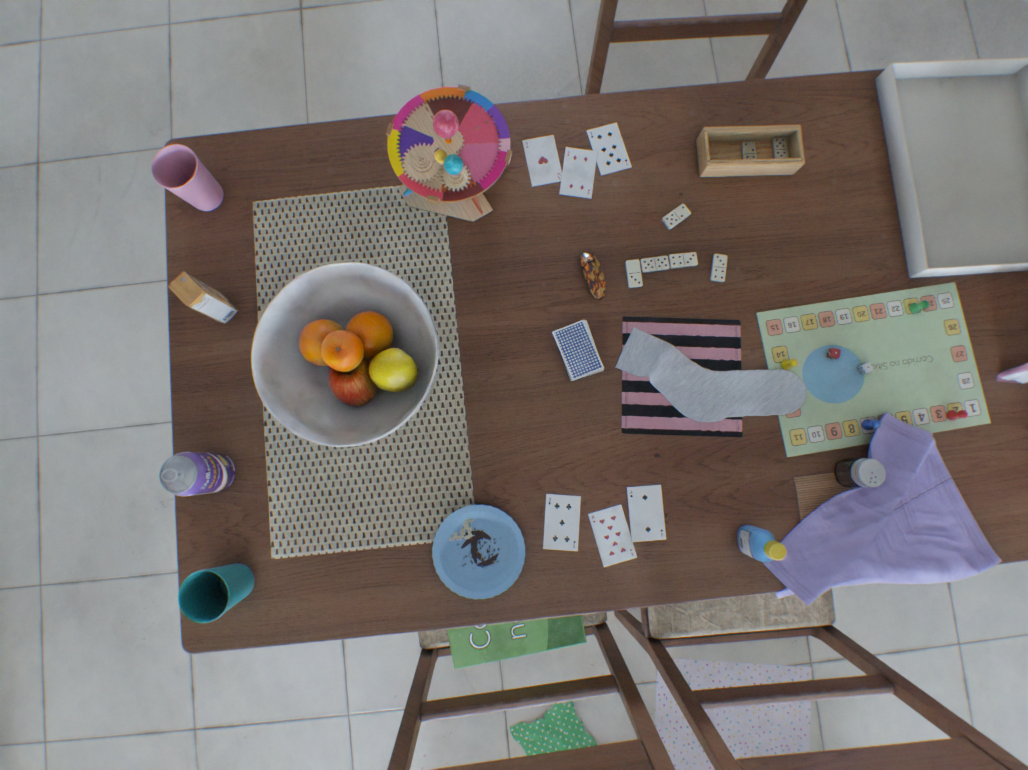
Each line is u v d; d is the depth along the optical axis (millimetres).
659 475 936
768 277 975
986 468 935
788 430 942
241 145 1007
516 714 1610
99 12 1876
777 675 1618
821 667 1621
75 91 1842
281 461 940
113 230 1785
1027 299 968
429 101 923
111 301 1758
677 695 1021
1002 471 934
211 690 1621
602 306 970
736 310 968
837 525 907
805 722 1603
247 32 1863
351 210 989
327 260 982
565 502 931
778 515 928
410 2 1873
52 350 1740
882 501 911
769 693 1000
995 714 1602
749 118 1009
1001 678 1614
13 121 1831
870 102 1012
